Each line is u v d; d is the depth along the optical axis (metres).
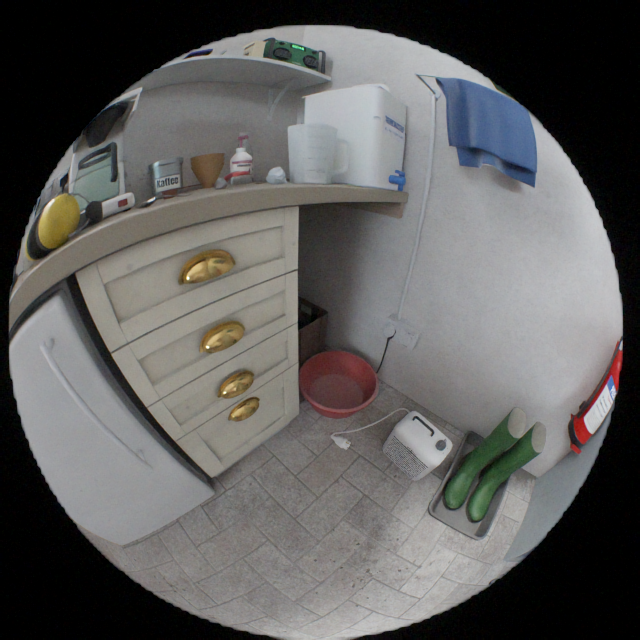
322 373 1.172
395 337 0.931
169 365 0.364
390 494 0.707
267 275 0.437
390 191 0.569
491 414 0.761
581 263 0.316
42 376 0.150
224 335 0.401
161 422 0.384
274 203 0.345
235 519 0.608
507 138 0.254
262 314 0.487
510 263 0.527
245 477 0.748
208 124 0.555
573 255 0.334
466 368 0.792
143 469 0.364
